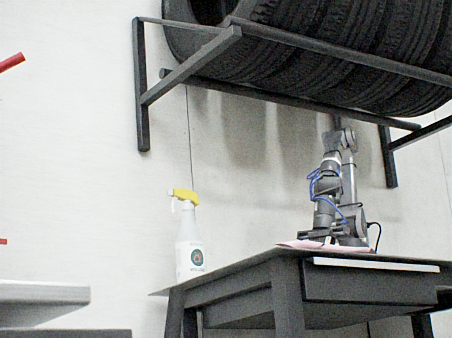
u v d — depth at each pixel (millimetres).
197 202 2266
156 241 2318
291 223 2640
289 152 2733
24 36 2274
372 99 2538
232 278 1976
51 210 2157
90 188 2246
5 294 1075
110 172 2300
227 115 2623
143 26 2489
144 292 2244
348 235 2041
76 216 2195
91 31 2413
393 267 1952
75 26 2385
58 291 1120
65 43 2346
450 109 3345
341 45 2276
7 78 2202
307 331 2539
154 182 2377
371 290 1926
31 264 2078
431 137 3212
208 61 2143
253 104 2705
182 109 2522
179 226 2380
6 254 2047
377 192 2928
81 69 2350
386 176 2970
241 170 2586
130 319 2193
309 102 2593
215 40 2074
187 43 2377
